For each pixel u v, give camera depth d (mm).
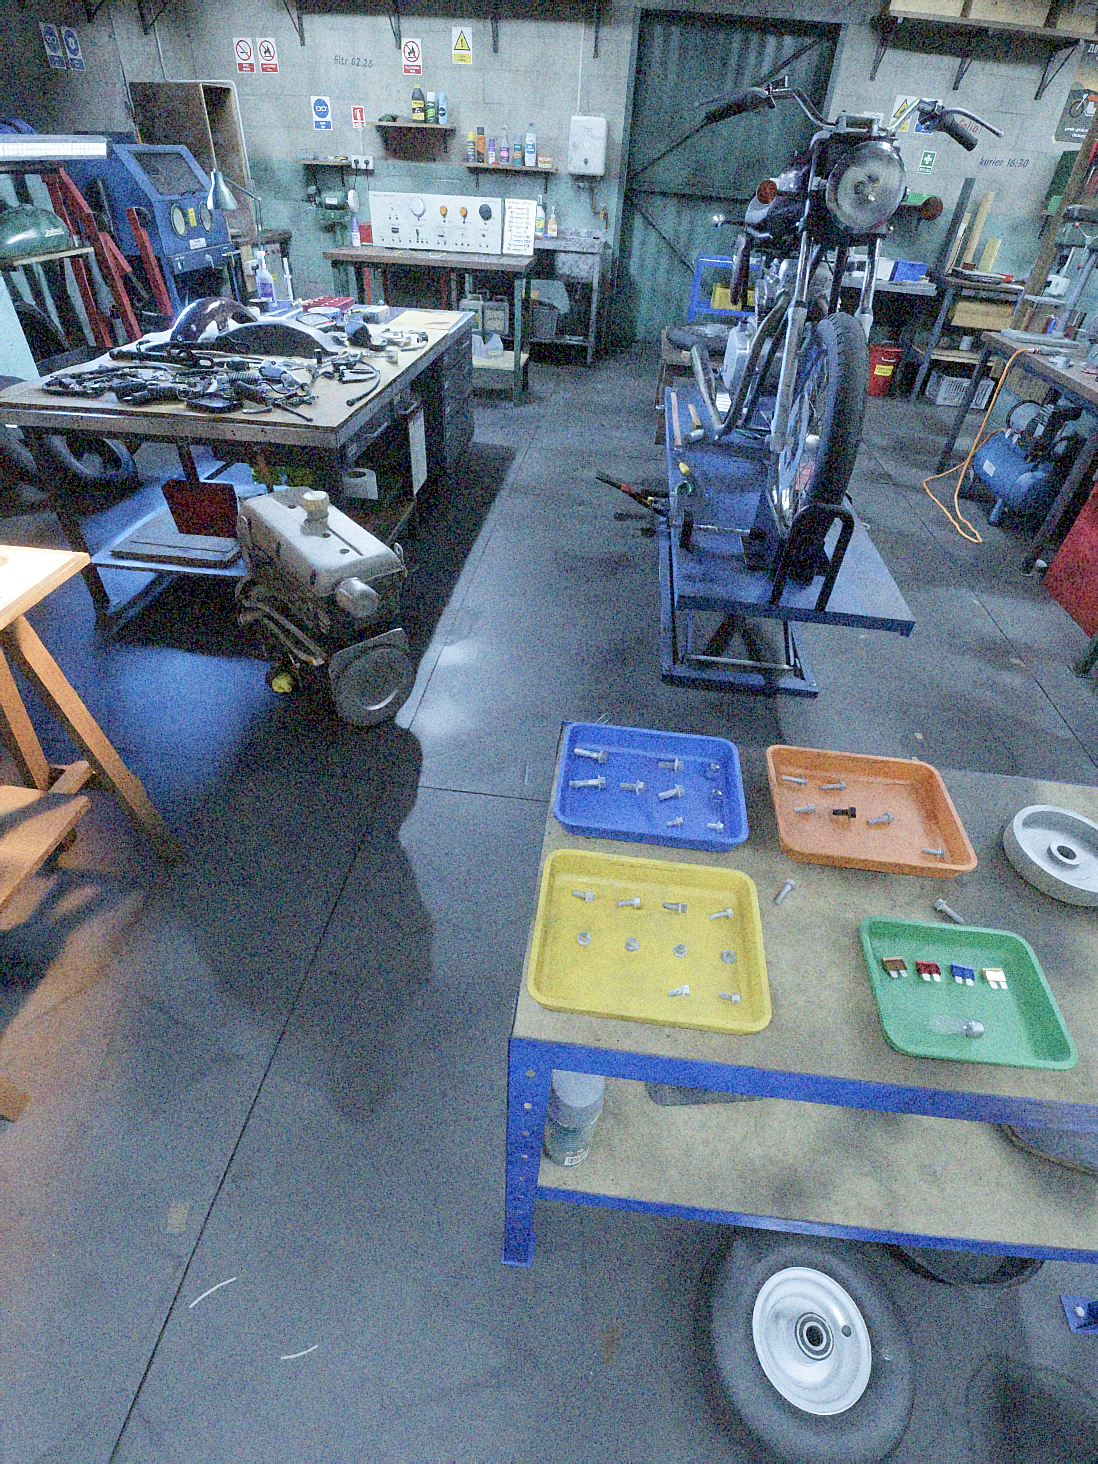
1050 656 2605
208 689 2176
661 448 4173
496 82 4888
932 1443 940
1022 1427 953
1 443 2890
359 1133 1230
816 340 1679
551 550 3039
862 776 779
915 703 2321
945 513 3654
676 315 6024
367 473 2709
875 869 674
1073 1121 531
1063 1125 538
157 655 2300
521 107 4972
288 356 2582
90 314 4037
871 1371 923
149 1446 897
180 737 2000
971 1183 818
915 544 3318
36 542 2875
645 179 5401
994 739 2196
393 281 5848
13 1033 1321
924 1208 796
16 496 3223
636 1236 1131
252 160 5359
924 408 5323
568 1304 1056
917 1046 543
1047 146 4730
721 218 2635
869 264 1659
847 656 2519
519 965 1506
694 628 2607
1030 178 4866
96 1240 1077
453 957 1512
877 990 555
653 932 613
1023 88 4541
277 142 5264
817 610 1729
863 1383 916
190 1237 1091
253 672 2256
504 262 4086
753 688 2315
